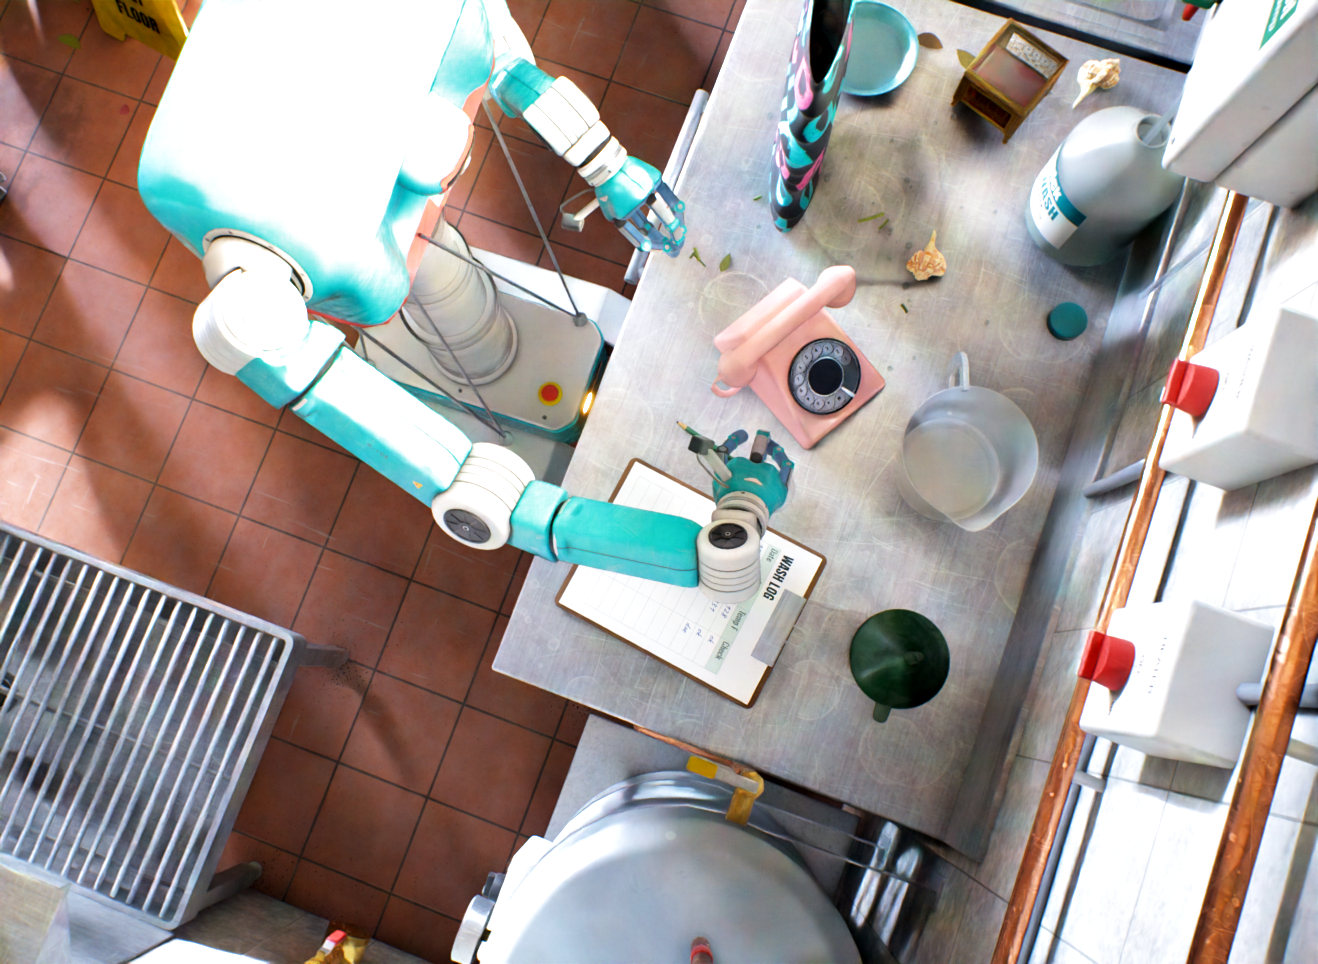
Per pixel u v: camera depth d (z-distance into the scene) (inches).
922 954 57.83
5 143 107.21
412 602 98.61
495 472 51.70
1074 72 66.69
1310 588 29.45
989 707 60.18
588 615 62.38
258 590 99.29
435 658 97.74
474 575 98.79
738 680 61.49
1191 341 45.03
